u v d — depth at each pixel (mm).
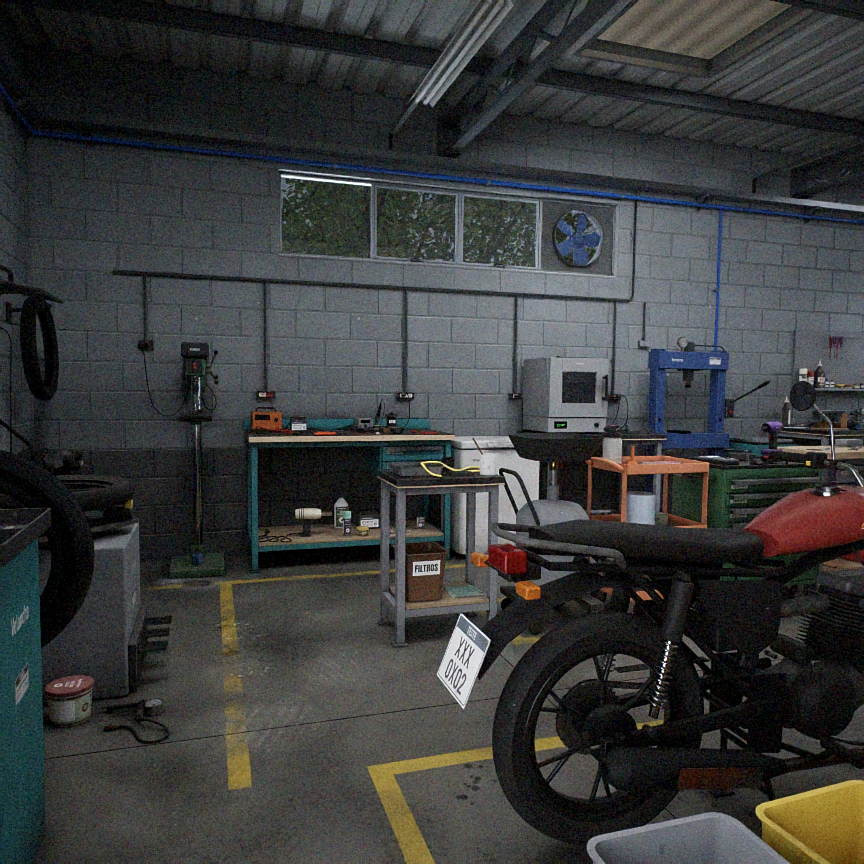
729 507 3725
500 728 1718
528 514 3538
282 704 2659
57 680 2547
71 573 1986
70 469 4149
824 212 6449
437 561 3330
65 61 4498
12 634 1589
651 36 4436
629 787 1609
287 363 5057
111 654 2676
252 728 2470
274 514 5104
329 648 3232
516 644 3308
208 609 3774
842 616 1995
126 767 2210
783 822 1320
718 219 6101
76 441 4671
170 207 4747
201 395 4885
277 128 4925
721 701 1902
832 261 6517
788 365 6444
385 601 3471
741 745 1967
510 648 3257
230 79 4808
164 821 1939
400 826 1928
